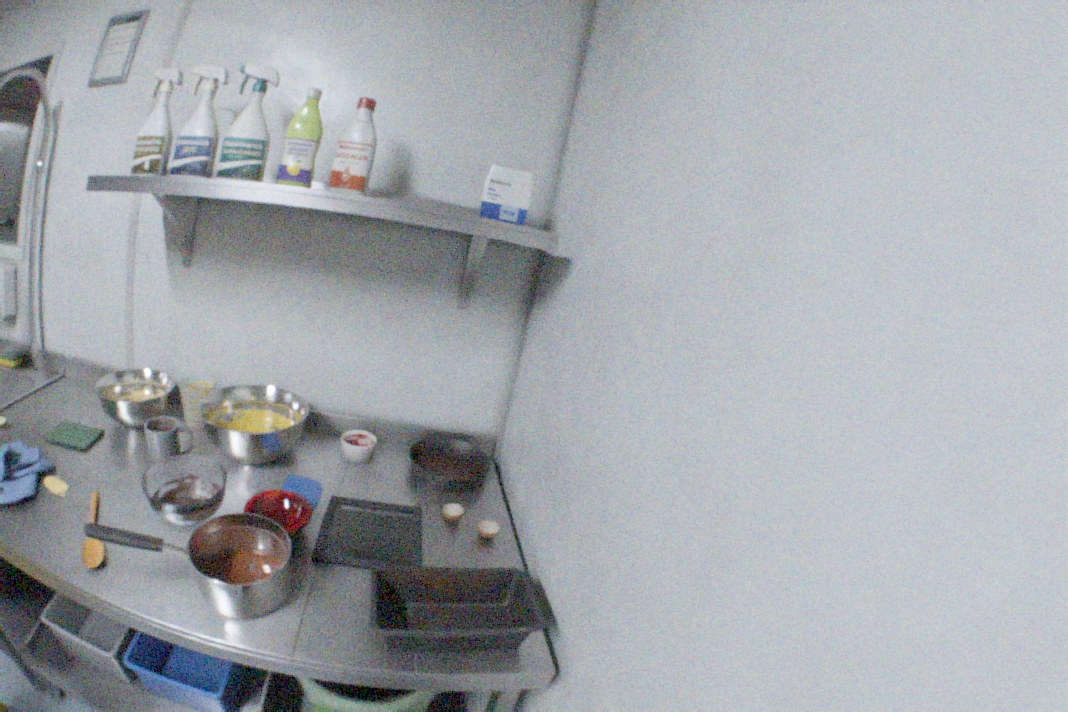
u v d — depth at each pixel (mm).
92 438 644
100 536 359
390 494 866
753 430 303
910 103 160
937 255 157
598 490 551
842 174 229
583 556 553
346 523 1153
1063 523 59
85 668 528
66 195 709
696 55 422
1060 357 77
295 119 697
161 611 391
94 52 596
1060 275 76
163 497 584
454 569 600
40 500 419
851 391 217
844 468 211
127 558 440
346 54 811
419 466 1008
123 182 540
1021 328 102
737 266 347
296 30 762
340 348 1014
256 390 947
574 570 571
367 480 895
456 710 1101
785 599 228
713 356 368
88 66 605
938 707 85
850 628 169
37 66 546
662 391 445
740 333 335
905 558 150
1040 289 89
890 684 124
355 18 785
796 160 275
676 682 303
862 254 215
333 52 803
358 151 738
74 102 628
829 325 241
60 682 426
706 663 278
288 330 975
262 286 932
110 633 688
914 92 154
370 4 779
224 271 900
